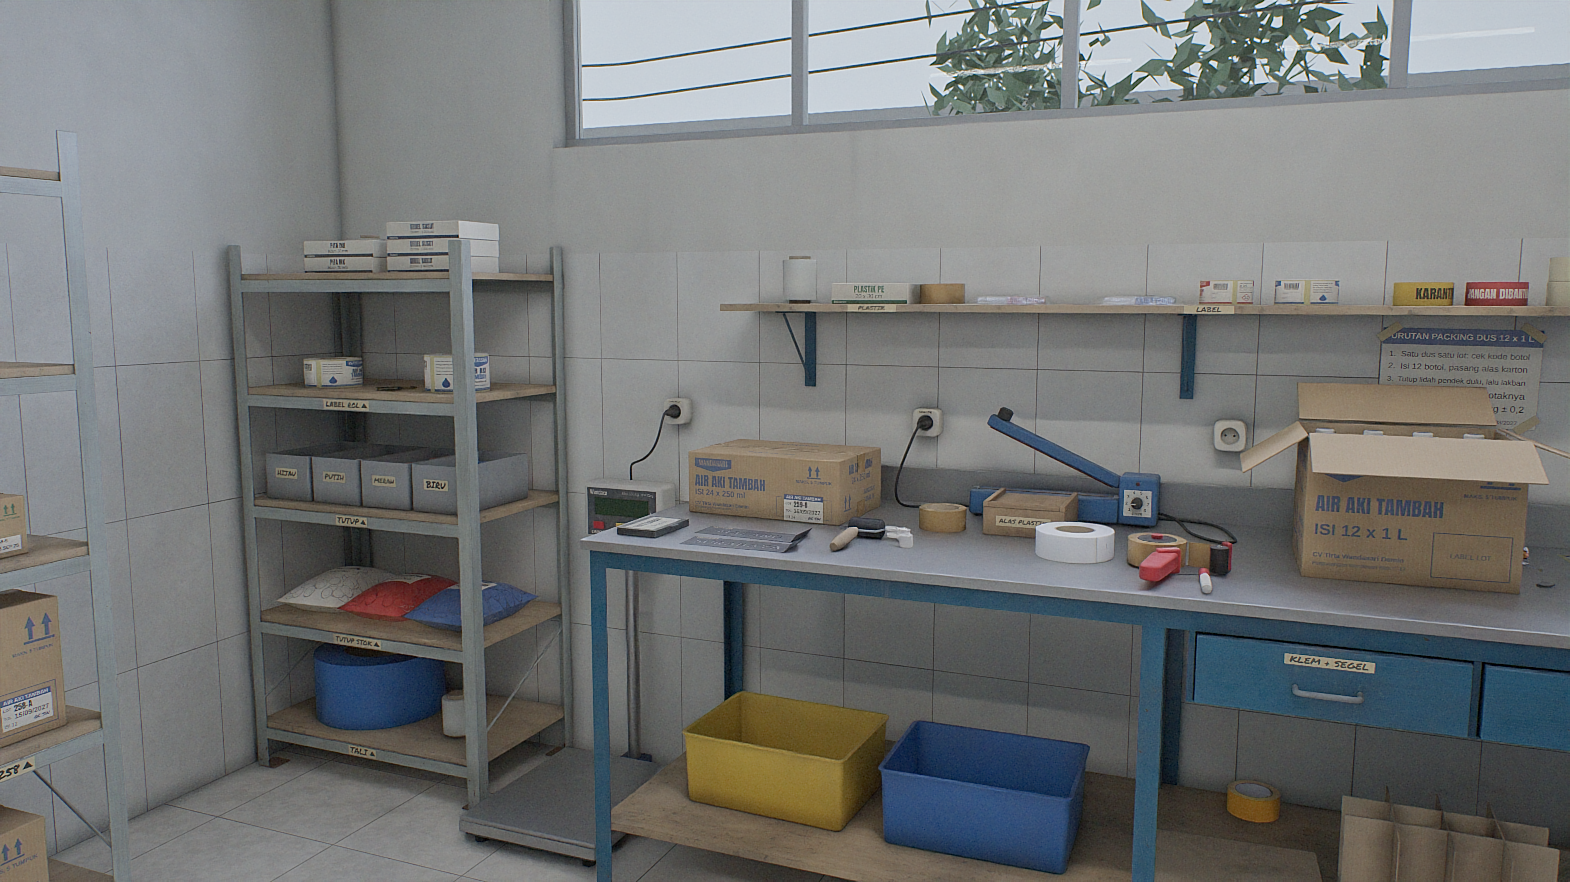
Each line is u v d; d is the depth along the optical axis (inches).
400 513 119.21
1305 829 98.95
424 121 134.03
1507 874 79.08
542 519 133.98
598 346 128.31
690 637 127.98
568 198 127.62
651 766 124.11
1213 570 84.69
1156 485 100.98
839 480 102.37
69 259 88.08
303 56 133.96
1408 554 81.64
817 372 118.39
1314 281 92.59
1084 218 106.25
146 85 115.43
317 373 125.20
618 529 99.08
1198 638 78.29
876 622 119.02
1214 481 104.44
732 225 120.22
